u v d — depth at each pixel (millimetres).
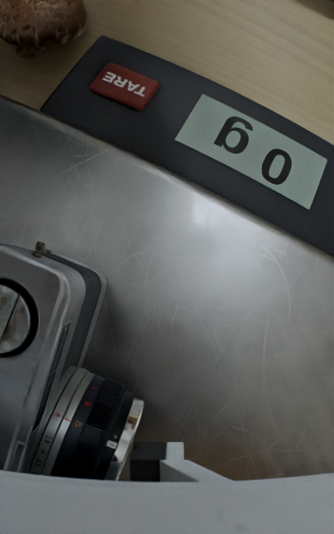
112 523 61
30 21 166
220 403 162
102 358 162
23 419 99
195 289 162
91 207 161
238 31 202
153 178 162
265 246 162
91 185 161
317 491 69
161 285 162
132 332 162
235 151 177
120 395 126
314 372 162
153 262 162
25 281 98
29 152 161
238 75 202
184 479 98
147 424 162
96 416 115
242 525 60
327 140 202
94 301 142
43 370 99
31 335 101
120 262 162
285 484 73
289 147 181
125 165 161
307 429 162
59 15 169
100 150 161
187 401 162
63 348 110
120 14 201
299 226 174
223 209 162
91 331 156
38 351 98
